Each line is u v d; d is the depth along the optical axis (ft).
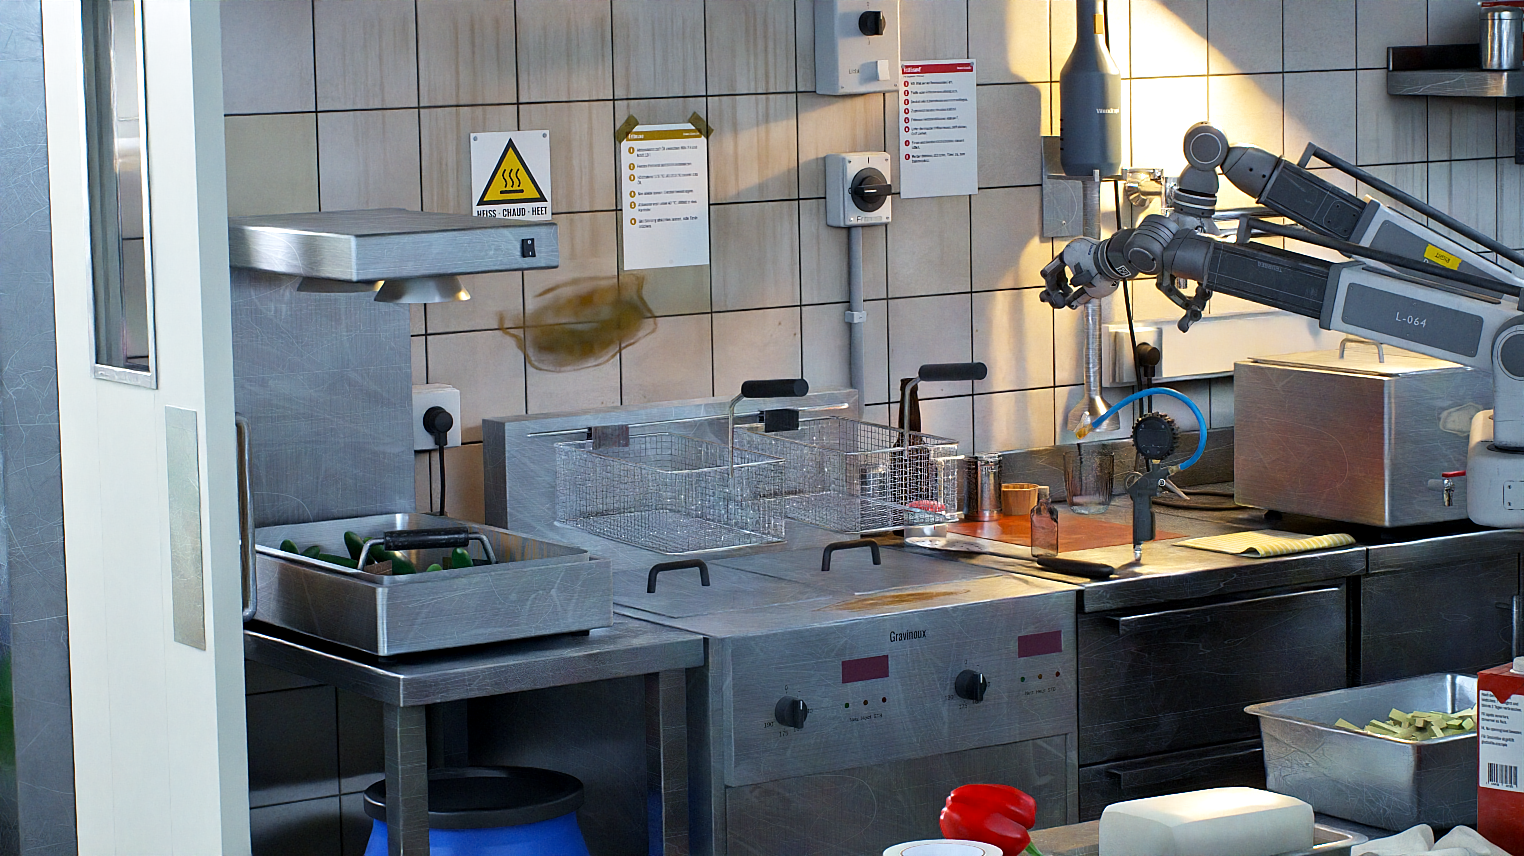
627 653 15.730
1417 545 18.163
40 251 7.820
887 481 17.146
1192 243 16.978
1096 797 17.321
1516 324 16.077
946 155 19.225
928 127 19.148
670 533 17.134
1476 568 18.529
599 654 15.655
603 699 16.739
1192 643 17.561
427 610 15.442
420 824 15.366
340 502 17.136
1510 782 12.013
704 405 17.869
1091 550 18.056
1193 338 20.048
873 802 16.519
